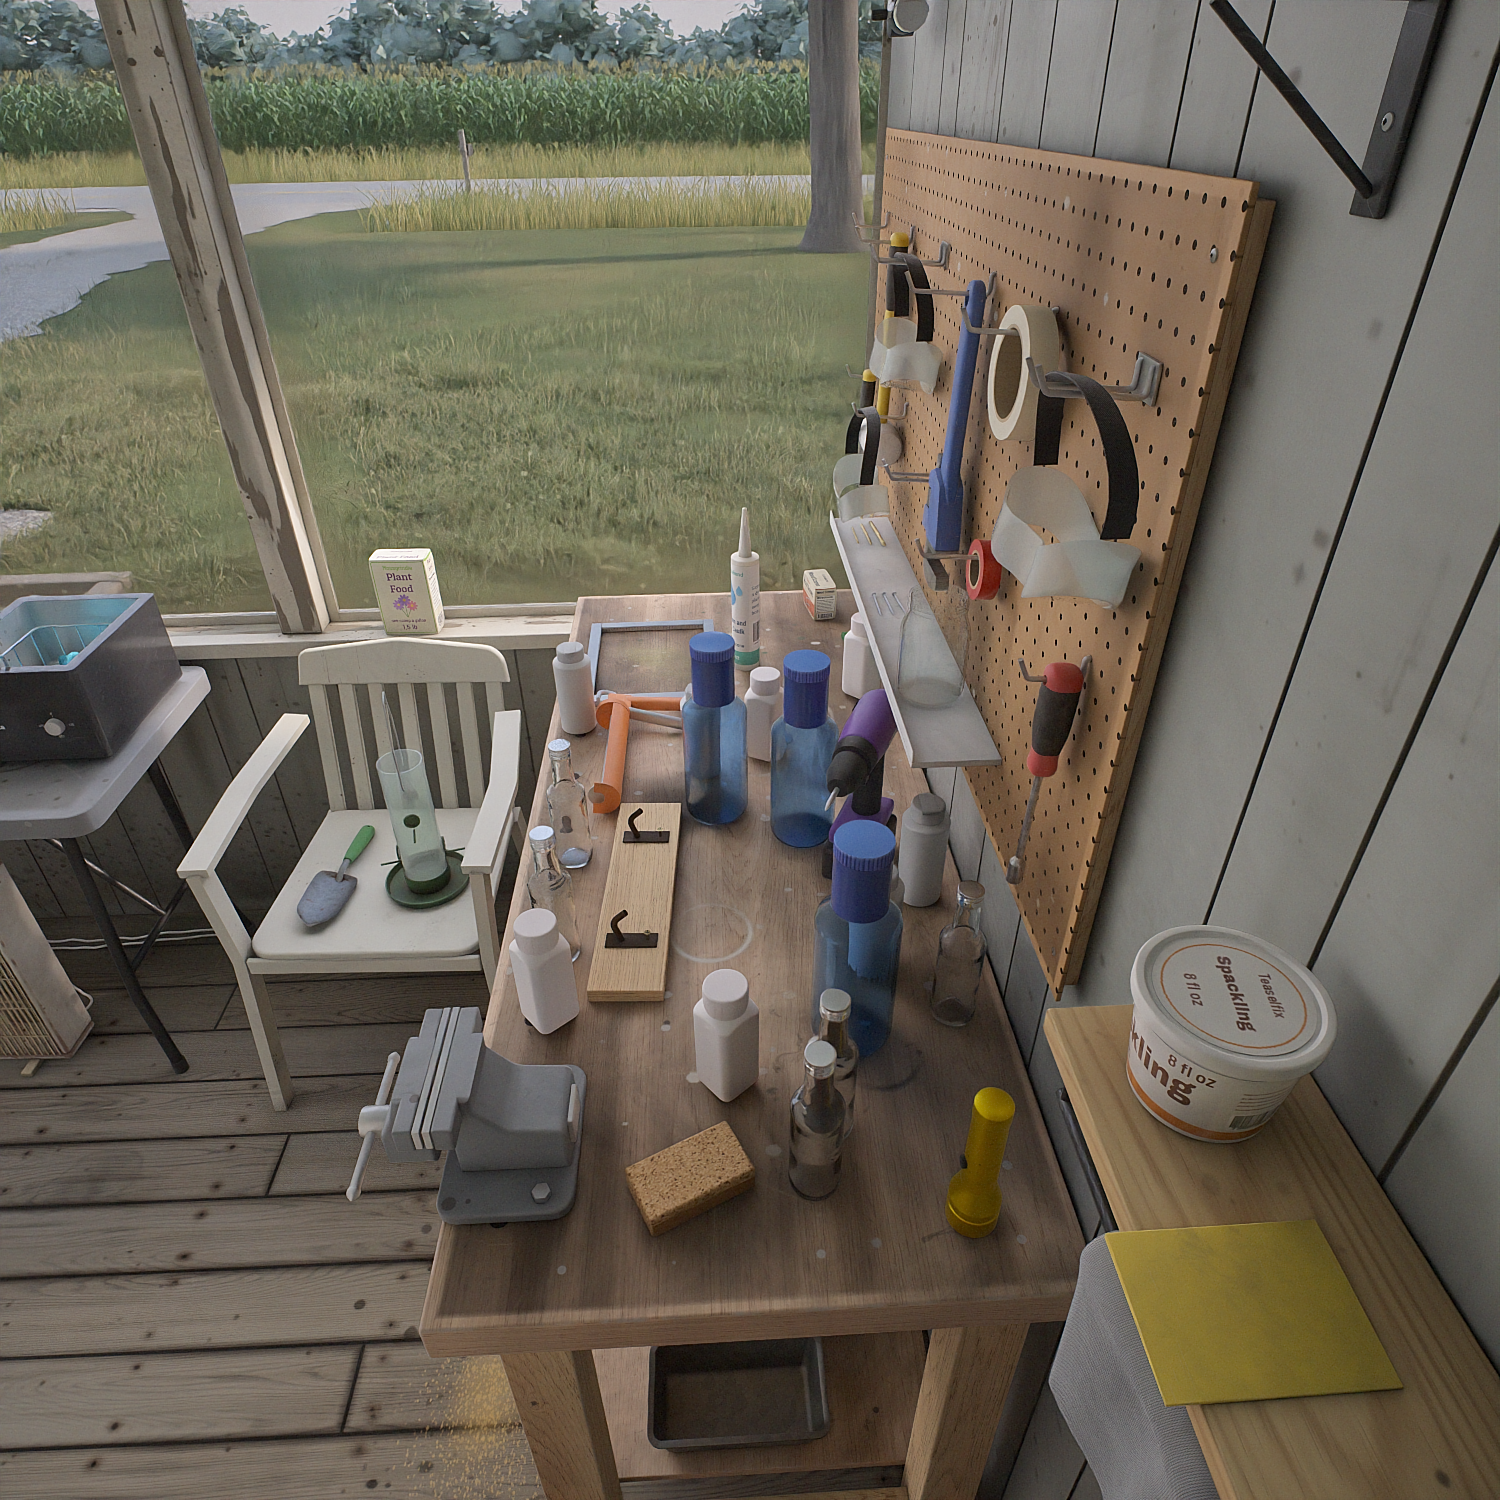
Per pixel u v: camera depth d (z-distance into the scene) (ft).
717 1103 3.349
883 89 5.507
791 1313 2.776
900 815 4.683
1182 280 2.021
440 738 6.988
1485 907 1.376
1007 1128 2.697
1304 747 1.792
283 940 6.072
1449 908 1.446
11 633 6.171
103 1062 7.003
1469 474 1.377
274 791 7.646
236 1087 6.825
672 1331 2.796
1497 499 1.330
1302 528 1.774
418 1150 3.015
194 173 5.388
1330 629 1.704
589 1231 2.969
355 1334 5.446
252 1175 6.262
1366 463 1.594
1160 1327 1.413
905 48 4.854
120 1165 6.319
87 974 7.709
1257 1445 1.293
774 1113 3.312
